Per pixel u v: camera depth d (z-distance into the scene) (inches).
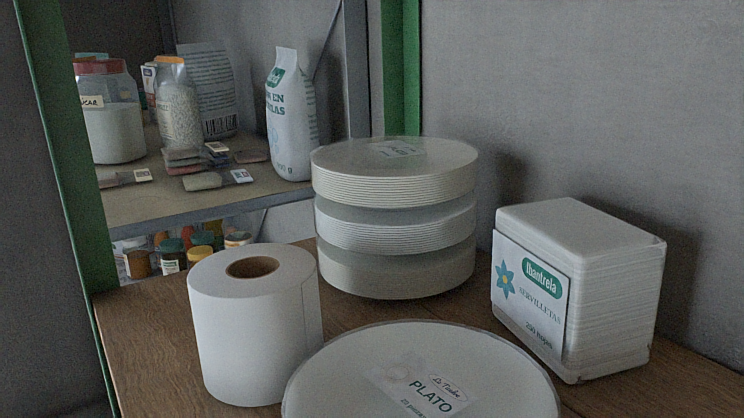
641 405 16.50
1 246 71.46
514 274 19.05
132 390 18.04
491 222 27.08
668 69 18.02
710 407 16.31
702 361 18.39
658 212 19.37
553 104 22.33
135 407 17.24
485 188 26.94
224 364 16.64
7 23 65.56
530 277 18.10
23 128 69.26
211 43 49.58
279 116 35.43
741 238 17.16
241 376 16.64
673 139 18.36
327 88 39.17
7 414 77.40
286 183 36.85
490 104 25.43
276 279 16.75
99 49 71.35
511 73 23.92
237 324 16.02
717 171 17.36
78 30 69.56
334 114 39.08
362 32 32.80
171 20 73.30
